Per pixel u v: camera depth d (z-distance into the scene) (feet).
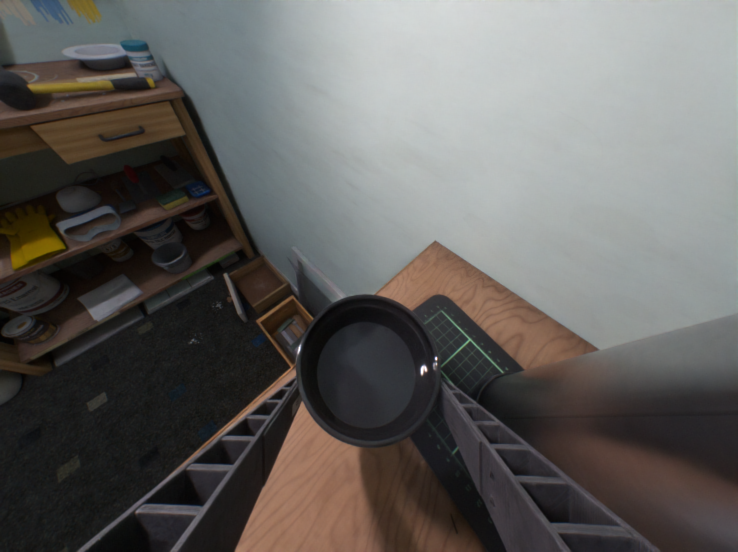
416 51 0.733
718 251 0.524
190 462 0.255
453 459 0.595
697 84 0.436
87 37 2.616
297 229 2.364
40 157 2.887
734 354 0.237
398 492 0.560
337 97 1.060
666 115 0.476
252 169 2.350
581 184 0.625
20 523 2.375
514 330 0.838
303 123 1.343
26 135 1.915
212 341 3.563
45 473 2.596
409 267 0.978
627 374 0.320
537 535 0.197
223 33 1.427
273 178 2.092
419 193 1.023
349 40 0.871
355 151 1.164
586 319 0.807
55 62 2.528
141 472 2.650
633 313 0.700
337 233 1.785
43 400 2.985
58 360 3.234
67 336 3.081
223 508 0.224
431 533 0.524
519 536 0.220
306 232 2.233
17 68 2.350
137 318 3.659
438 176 0.912
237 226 3.884
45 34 2.437
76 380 3.138
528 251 0.821
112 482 2.588
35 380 3.107
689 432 0.246
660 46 0.441
